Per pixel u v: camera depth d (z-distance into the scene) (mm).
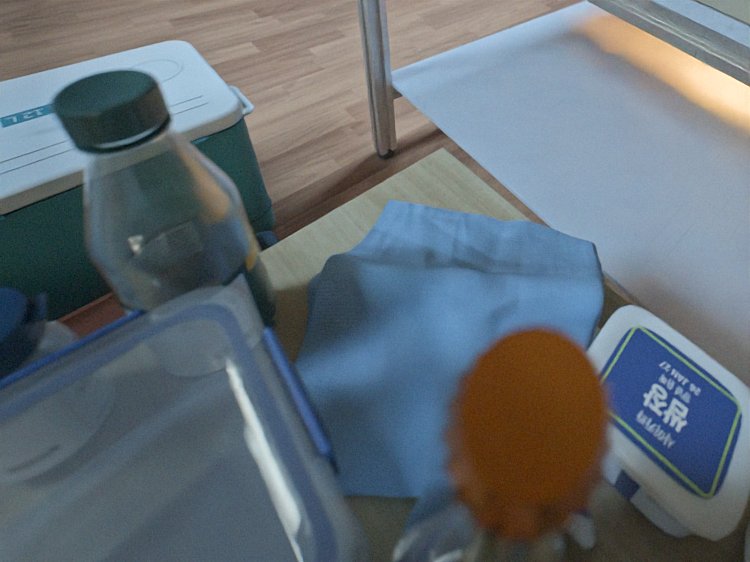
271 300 287
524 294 310
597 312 312
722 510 218
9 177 612
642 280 752
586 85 1187
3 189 597
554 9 2025
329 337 298
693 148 1049
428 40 1651
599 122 1071
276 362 193
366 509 242
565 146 985
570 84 1178
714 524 213
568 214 837
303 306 319
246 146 832
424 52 1585
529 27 1390
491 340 295
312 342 295
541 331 95
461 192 422
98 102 182
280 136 1169
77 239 680
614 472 252
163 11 1530
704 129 1115
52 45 1306
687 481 226
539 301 310
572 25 1447
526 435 80
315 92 1326
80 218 672
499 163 913
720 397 260
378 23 976
